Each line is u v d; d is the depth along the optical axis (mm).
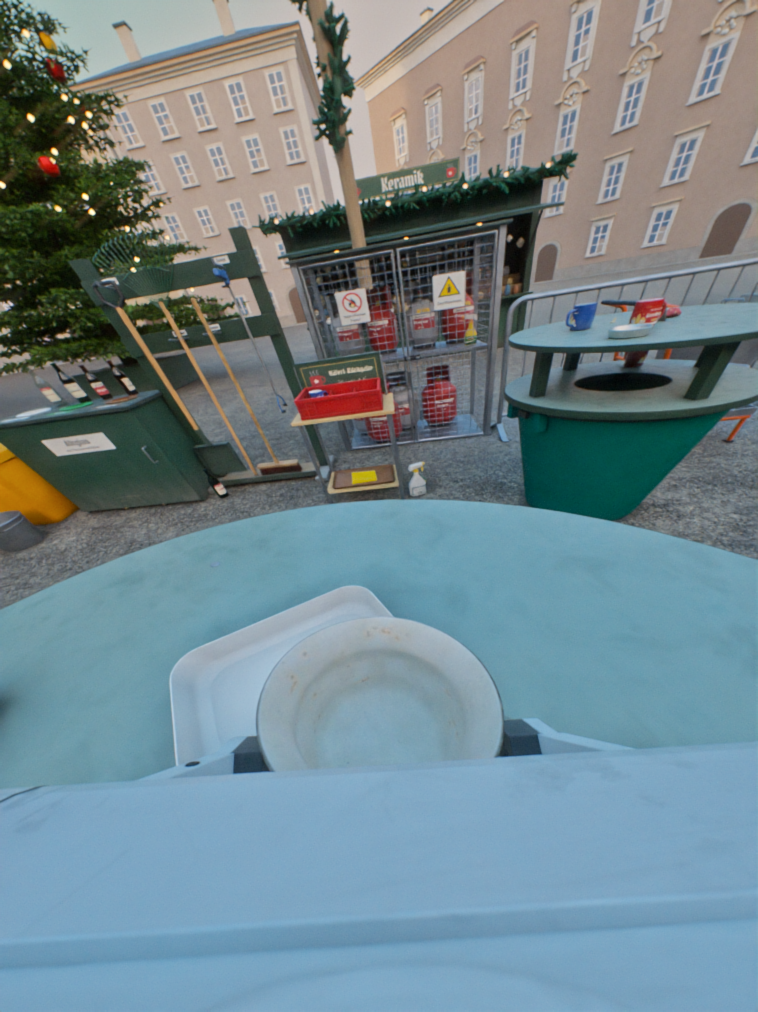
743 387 1108
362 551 340
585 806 51
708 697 188
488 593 272
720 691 189
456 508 381
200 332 1896
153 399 2133
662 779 57
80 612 324
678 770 60
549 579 275
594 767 62
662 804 51
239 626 280
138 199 5664
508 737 99
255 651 252
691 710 184
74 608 330
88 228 5808
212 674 241
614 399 1186
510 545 316
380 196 4432
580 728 184
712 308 1232
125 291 1753
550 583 271
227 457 2512
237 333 1897
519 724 107
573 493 1515
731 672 197
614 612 241
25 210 4362
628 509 1583
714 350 977
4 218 4475
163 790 63
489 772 63
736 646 209
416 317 2400
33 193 5791
